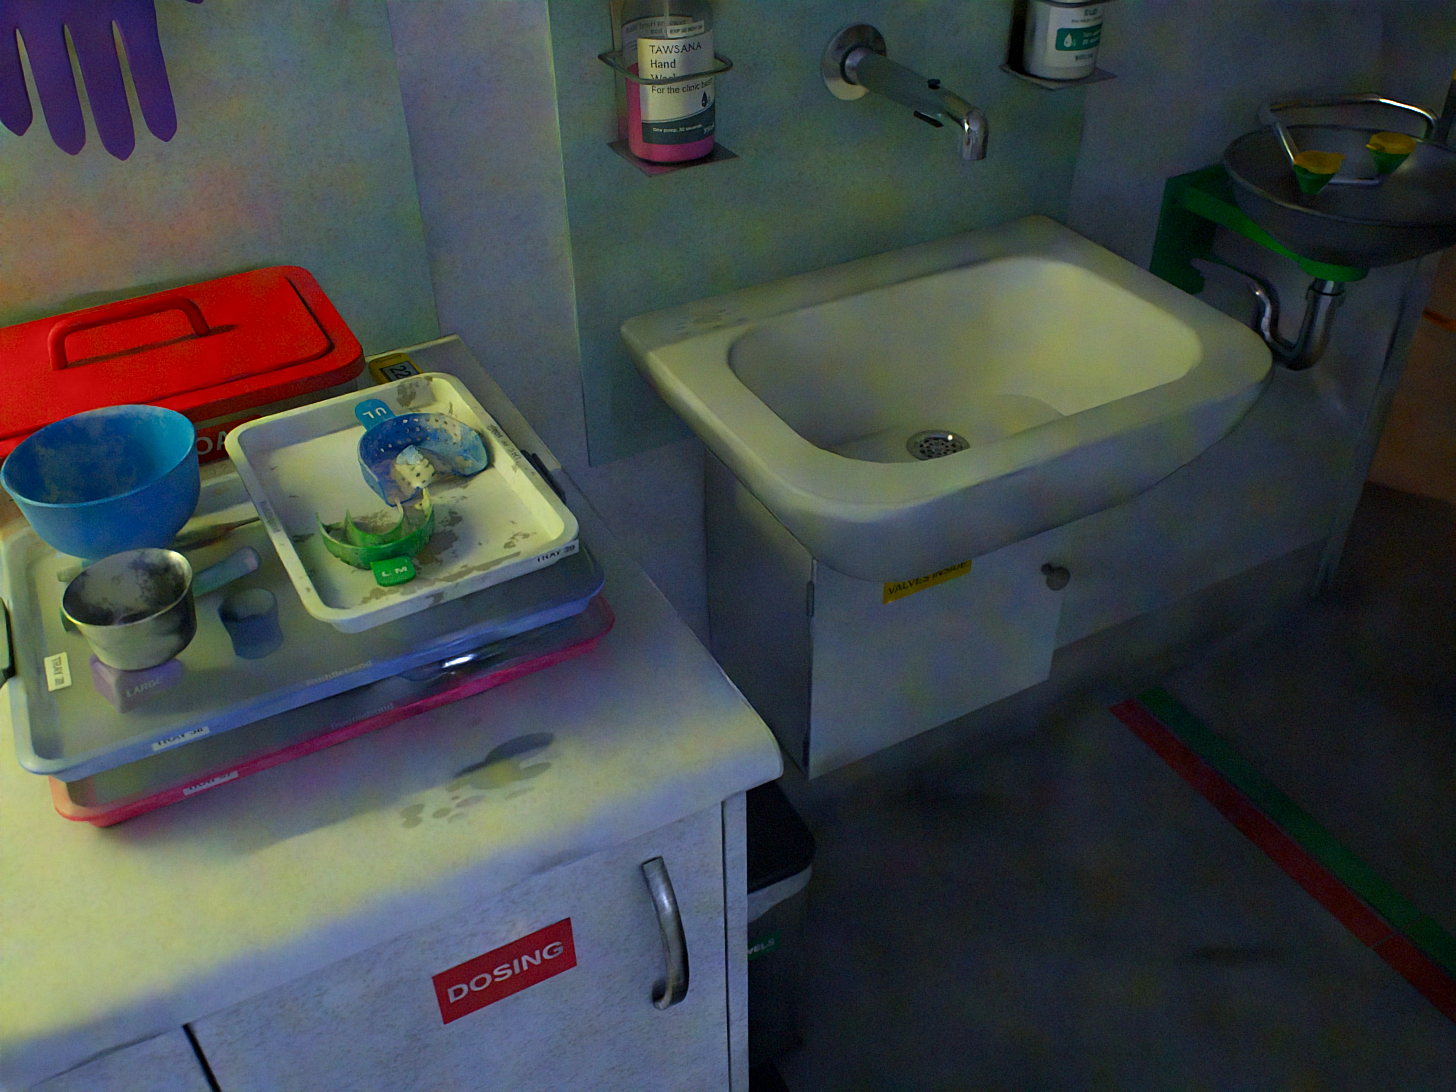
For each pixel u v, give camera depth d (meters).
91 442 0.819
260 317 0.973
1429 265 1.869
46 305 1.003
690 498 1.438
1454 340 2.966
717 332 1.236
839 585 1.277
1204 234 1.602
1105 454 1.093
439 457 0.858
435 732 0.785
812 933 1.716
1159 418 1.106
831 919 1.733
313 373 0.913
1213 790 1.900
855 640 1.335
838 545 1.056
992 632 1.443
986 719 1.957
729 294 1.299
